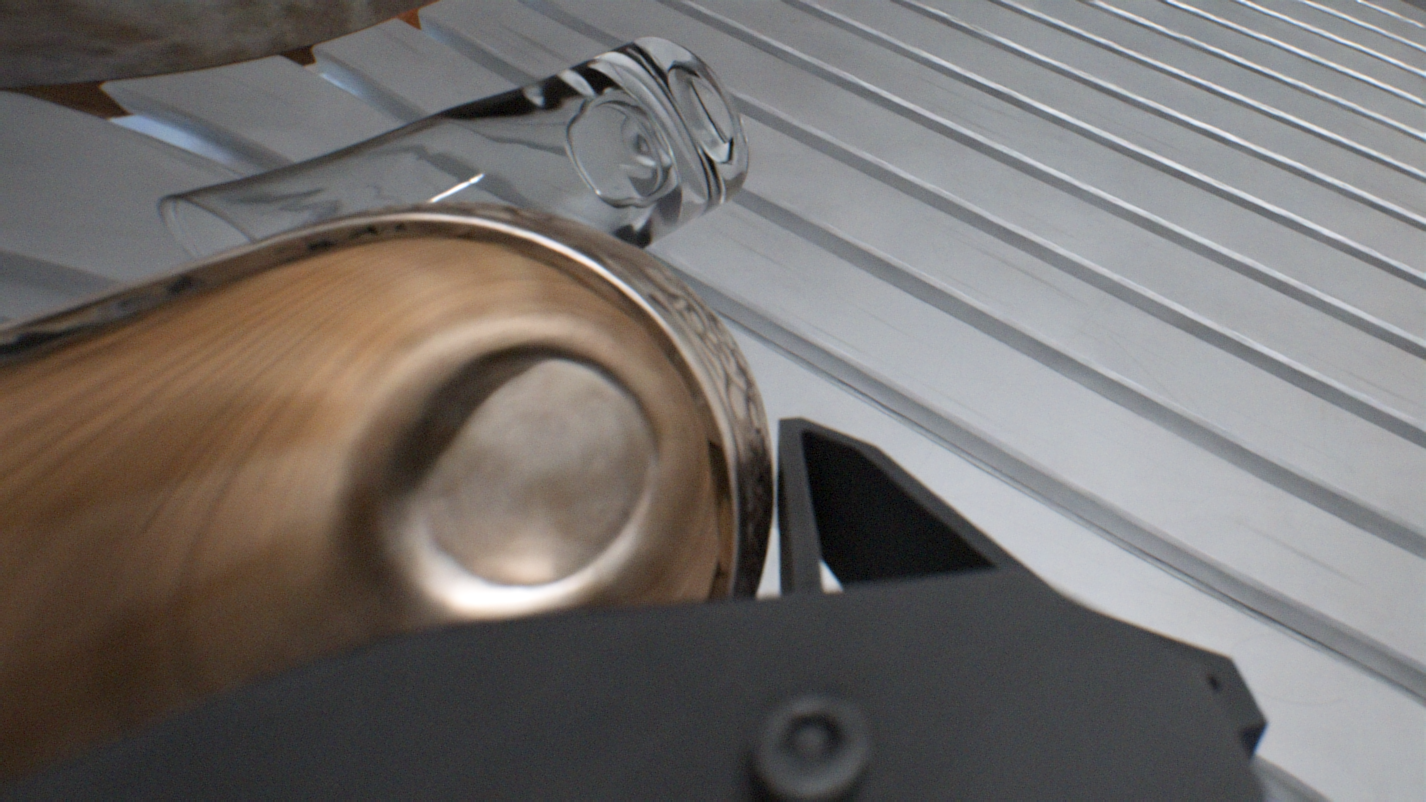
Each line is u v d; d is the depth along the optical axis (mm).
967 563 83
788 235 264
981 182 308
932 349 240
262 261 77
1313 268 310
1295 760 170
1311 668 187
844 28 387
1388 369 275
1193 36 451
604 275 86
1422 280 323
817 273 254
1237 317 279
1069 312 264
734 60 337
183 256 211
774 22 367
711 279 243
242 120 251
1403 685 200
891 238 273
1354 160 381
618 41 335
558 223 93
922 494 88
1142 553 216
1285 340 275
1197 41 447
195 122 249
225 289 78
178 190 227
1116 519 214
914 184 302
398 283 113
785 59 357
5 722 97
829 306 245
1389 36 519
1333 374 267
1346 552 215
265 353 103
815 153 300
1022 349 259
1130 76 399
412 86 281
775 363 225
